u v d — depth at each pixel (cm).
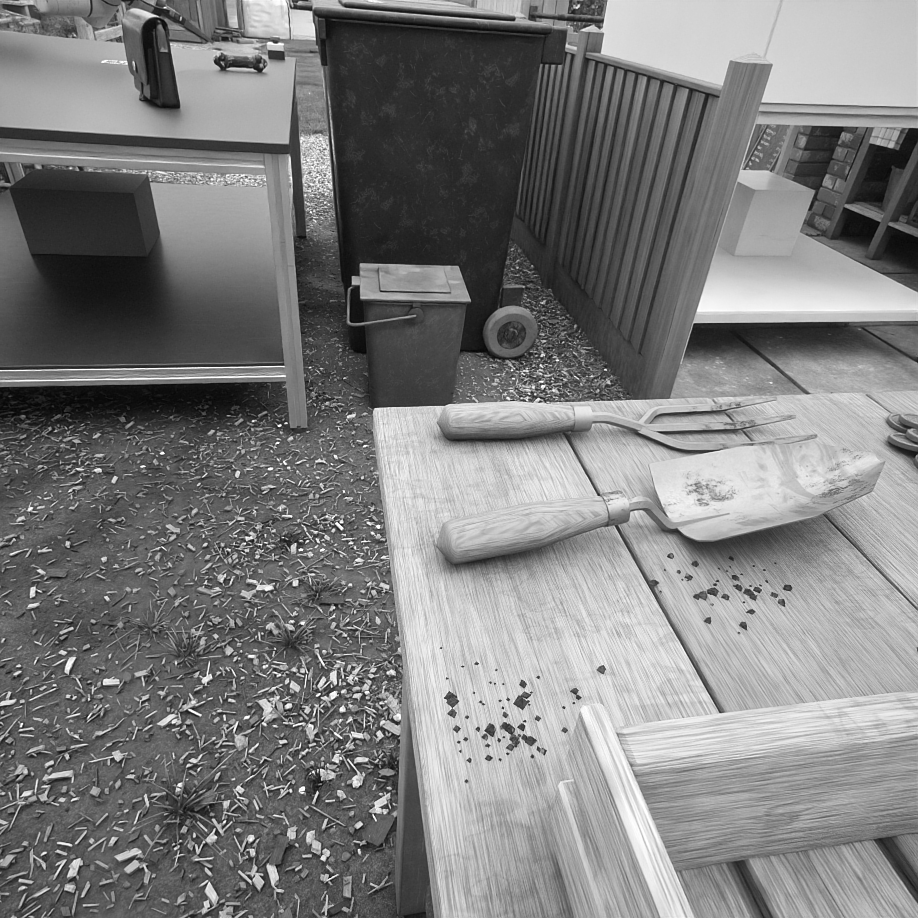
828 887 26.2
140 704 120.1
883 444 55.4
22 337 181.7
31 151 144.2
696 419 56.8
